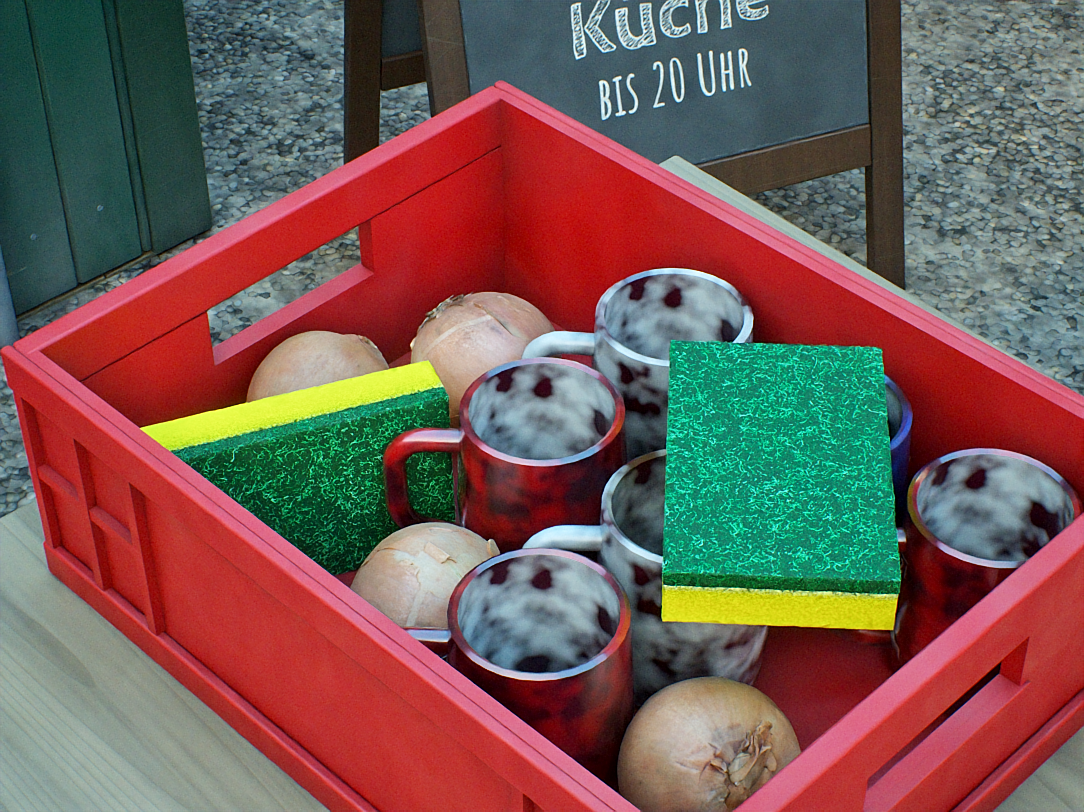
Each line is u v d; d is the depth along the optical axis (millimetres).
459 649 844
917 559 898
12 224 2456
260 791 928
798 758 765
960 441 962
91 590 998
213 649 942
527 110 1078
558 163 1078
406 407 960
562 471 925
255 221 1009
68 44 2387
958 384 945
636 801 850
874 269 2527
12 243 2470
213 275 997
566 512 940
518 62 2256
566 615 905
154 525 924
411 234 1086
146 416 1009
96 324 958
